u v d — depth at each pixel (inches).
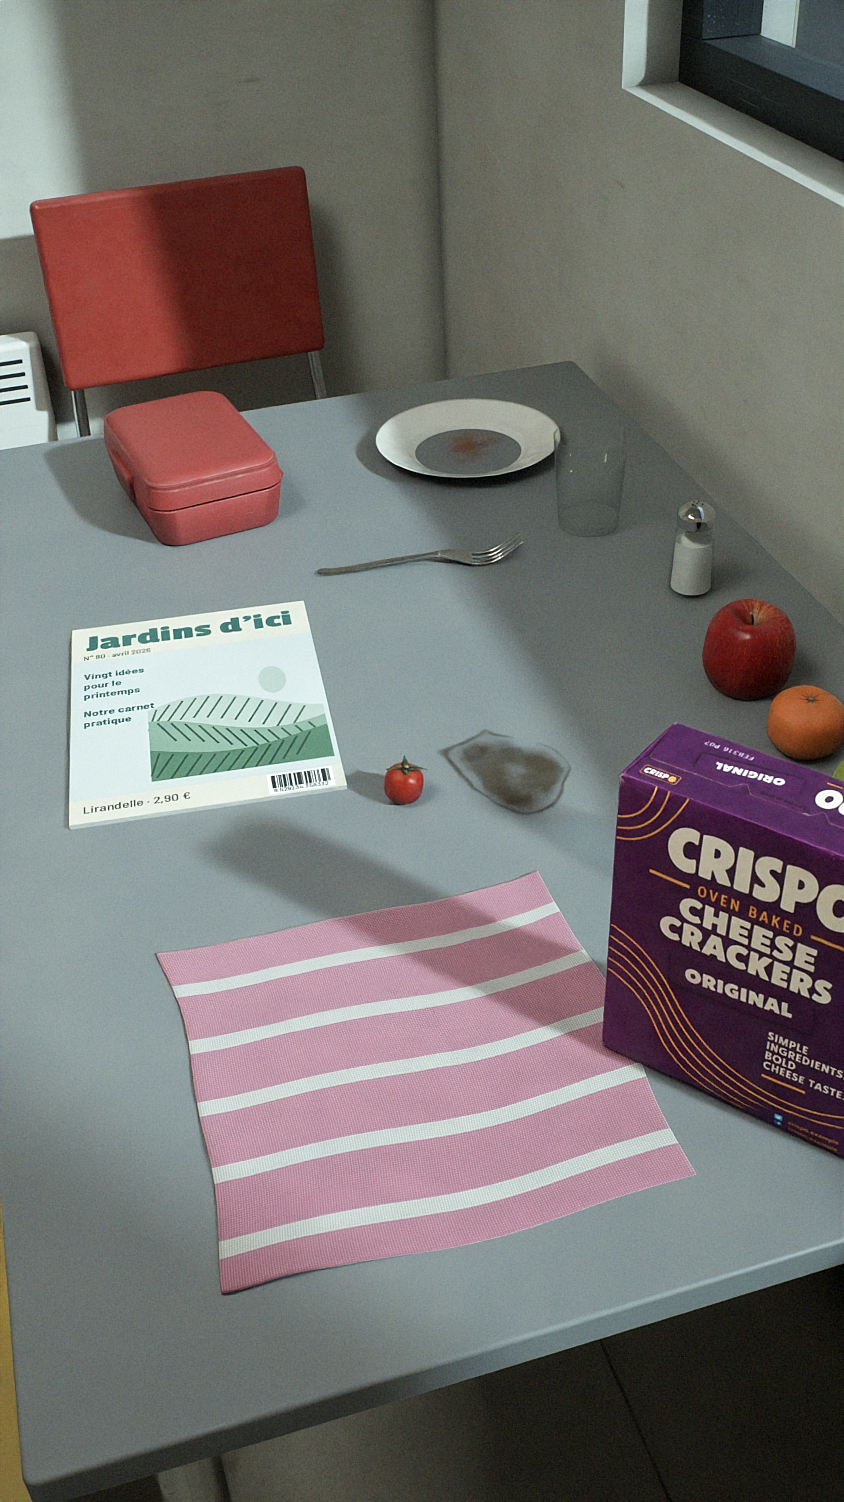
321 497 59.10
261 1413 28.04
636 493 58.31
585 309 70.04
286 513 58.09
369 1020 36.07
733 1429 56.46
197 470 54.95
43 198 82.80
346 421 64.99
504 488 59.11
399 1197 31.86
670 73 61.22
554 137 69.36
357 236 89.33
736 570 53.12
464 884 40.03
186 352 84.88
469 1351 28.92
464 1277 30.25
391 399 66.75
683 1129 33.08
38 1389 28.59
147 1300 30.10
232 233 82.71
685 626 50.19
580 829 41.71
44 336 87.28
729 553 54.14
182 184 80.83
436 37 83.58
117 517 58.40
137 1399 28.35
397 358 94.68
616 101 61.78
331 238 88.93
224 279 83.71
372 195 88.15
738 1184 31.83
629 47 60.10
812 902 28.77
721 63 57.57
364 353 93.83
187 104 82.17
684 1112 33.47
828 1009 29.92
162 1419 28.00
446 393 67.06
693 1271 30.15
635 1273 30.17
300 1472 55.77
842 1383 57.78
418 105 85.89
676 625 50.27
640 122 59.95
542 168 71.70
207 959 38.00
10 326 86.36
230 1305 29.93
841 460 50.11
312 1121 33.64
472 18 77.04
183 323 84.09
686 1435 56.35
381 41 83.24
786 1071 31.54
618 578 52.98
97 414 90.99
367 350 93.77
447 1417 57.33
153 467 55.27
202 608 52.42
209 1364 28.89
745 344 55.12
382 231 89.60
